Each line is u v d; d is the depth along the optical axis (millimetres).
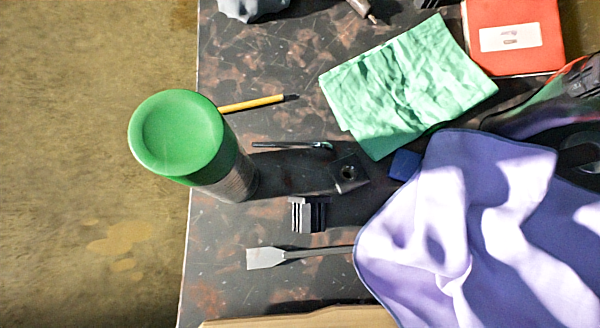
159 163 229
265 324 361
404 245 383
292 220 422
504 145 415
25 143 1172
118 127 1189
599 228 394
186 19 1276
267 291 405
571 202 410
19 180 1148
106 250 1106
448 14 483
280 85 459
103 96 1210
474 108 456
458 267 370
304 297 404
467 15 469
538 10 470
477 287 371
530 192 395
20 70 1221
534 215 413
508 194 406
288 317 364
